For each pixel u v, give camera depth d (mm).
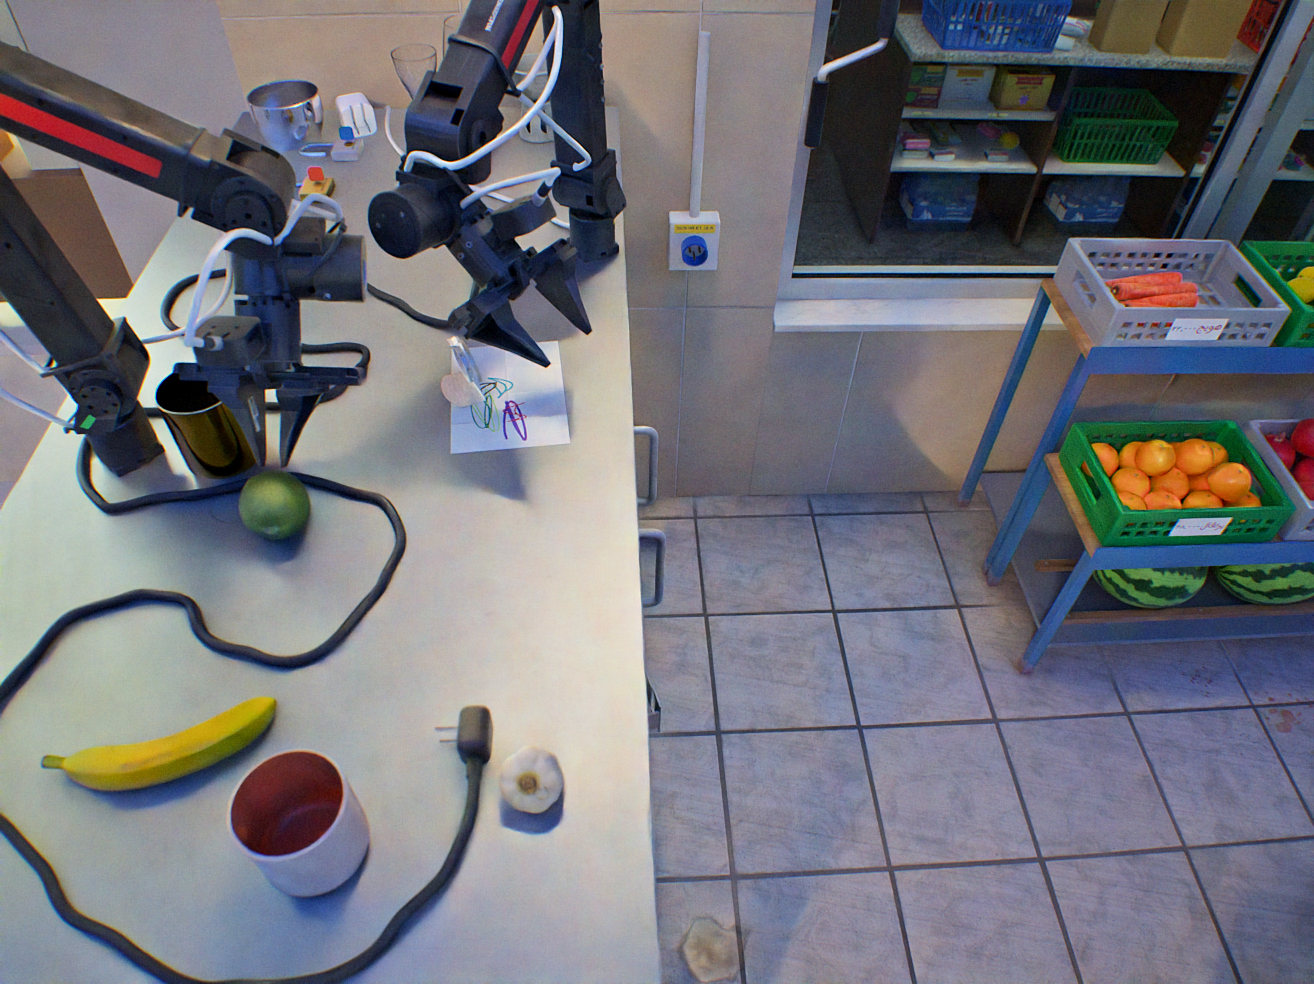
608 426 966
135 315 1089
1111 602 2010
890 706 1951
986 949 1607
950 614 2124
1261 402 2207
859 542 2269
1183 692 1983
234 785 680
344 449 934
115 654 757
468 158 800
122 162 682
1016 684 1993
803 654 2038
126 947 588
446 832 660
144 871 633
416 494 893
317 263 775
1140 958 1596
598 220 1146
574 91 995
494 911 623
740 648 2046
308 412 839
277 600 801
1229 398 2191
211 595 802
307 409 840
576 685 749
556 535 860
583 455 935
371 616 791
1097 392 2156
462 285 1142
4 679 727
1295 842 1745
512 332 852
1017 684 1993
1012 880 1694
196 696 732
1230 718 1939
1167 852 1734
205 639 760
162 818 660
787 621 2099
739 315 1938
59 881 625
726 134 1633
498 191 1309
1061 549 2115
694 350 2003
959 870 1707
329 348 1039
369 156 1379
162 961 591
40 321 769
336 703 731
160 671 747
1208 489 1732
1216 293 1831
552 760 662
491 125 838
